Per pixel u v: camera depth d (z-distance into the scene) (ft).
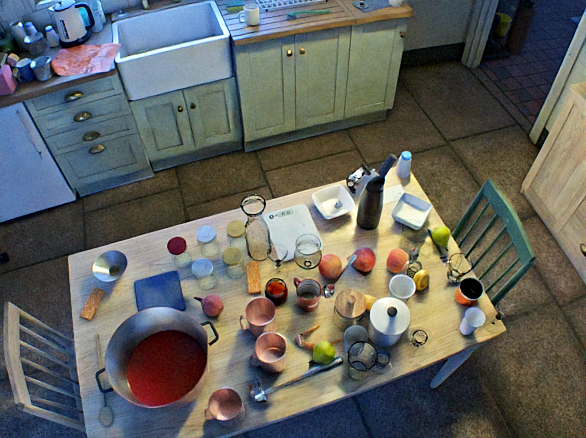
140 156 8.613
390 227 5.590
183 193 9.157
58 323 7.440
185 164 9.620
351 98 9.293
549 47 12.643
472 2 10.536
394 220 5.652
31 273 8.022
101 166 8.480
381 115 10.310
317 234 5.460
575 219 7.642
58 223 8.714
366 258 5.053
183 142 8.895
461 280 4.903
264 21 7.548
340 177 9.391
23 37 7.079
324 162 9.638
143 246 5.427
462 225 6.305
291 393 4.409
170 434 4.143
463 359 5.548
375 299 4.868
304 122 9.403
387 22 8.027
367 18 7.685
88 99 7.216
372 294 5.057
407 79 11.376
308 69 8.377
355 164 9.606
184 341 4.651
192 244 5.446
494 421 6.471
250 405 4.334
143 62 7.140
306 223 5.554
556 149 7.706
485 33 10.854
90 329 4.778
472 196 9.107
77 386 5.363
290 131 9.776
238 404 4.331
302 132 9.920
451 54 11.775
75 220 8.758
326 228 5.583
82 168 8.342
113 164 8.553
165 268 5.249
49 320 7.468
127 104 7.664
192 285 5.122
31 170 7.874
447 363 5.955
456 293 4.958
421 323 4.842
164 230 5.565
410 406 6.679
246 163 9.621
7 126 6.970
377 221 5.450
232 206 8.955
